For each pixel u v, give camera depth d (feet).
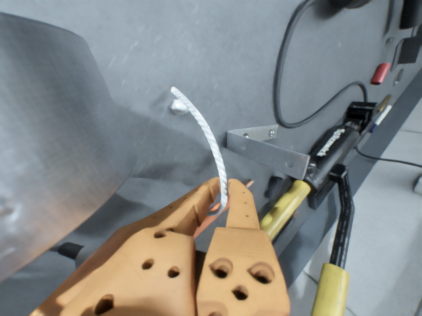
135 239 0.179
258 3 0.546
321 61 0.867
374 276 1.220
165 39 0.428
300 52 0.748
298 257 1.453
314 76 0.876
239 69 0.589
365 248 1.343
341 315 0.610
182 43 0.454
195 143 0.587
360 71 1.192
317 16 0.733
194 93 0.522
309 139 1.087
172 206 0.288
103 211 0.482
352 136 1.074
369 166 1.726
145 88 0.439
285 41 0.651
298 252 1.478
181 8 0.425
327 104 1.031
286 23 0.643
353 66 1.101
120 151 0.209
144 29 0.396
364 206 1.543
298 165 0.424
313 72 0.859
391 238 1.320
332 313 0.610
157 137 0.501
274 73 0.697
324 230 1.509
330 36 0.839
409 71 2.023
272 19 0.599
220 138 0.645
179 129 0.534
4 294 0.411
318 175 0.977
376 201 1.530
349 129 1.089
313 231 1.539
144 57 0.414
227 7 0.492
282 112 0.820
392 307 1.094
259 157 0.525
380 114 1.877
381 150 1.788
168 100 0.483
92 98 0.173
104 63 0.375
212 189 0.349
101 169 0.173
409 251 1.232
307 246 1.480
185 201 0.300
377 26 1.108
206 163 0.647
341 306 0.622
